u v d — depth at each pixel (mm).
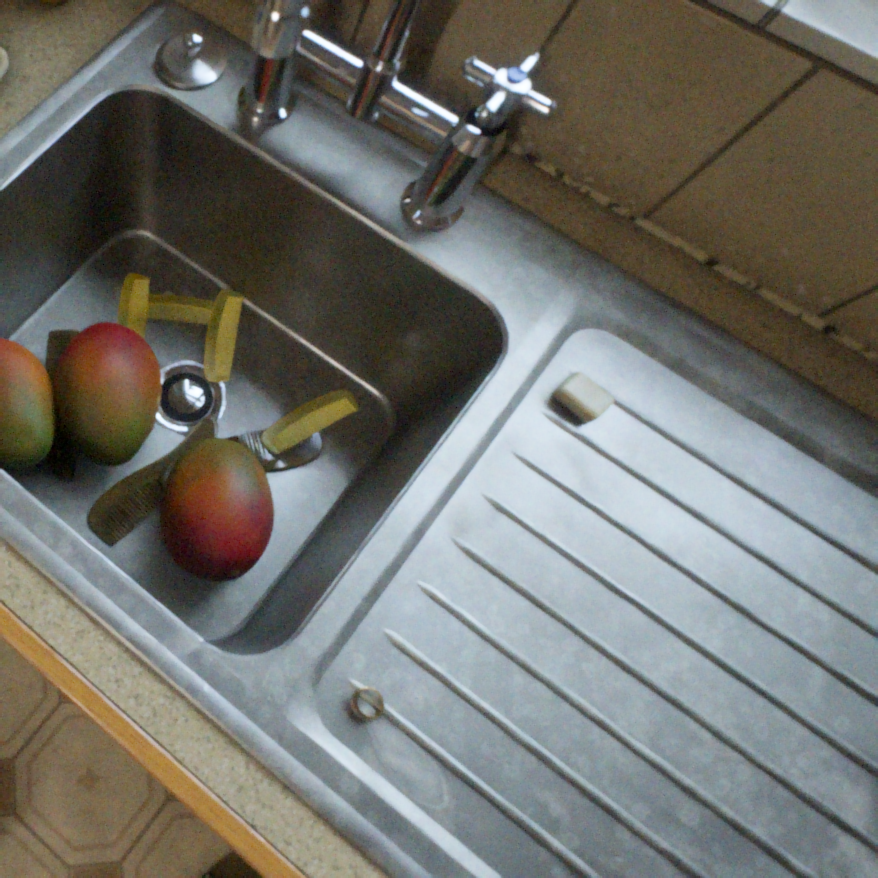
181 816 1207
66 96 546
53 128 536
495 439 460
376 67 441
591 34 436
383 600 426
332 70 469
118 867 1182
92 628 418
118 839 1196
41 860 1186
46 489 624
